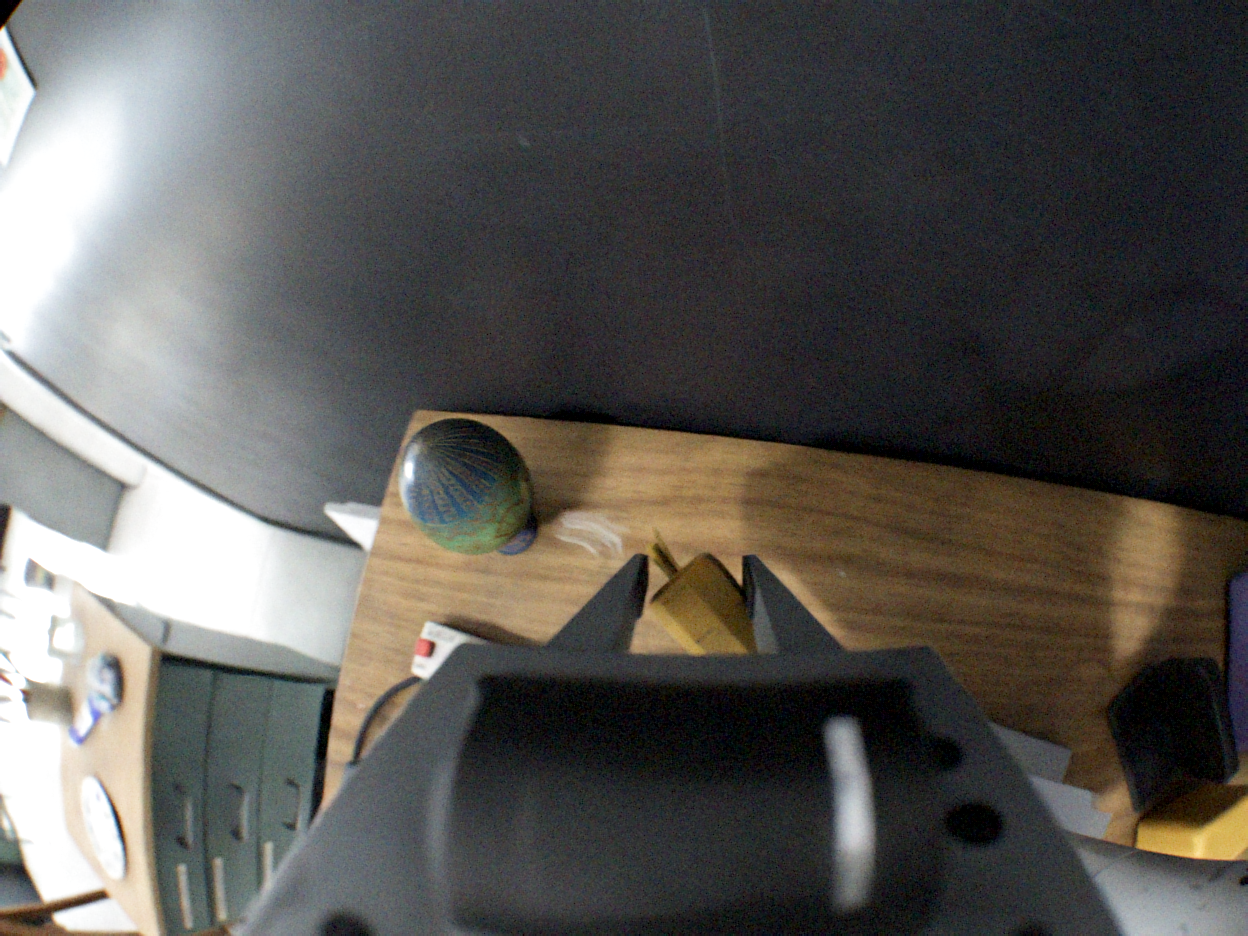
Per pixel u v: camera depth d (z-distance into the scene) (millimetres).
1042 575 308
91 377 414
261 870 522
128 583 1273
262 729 614
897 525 331
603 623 137
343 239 220
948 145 139
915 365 265
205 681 502
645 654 94
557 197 196
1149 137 94
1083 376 231
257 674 635
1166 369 198
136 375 399
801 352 276
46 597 1258
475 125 159
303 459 608
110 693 343
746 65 129
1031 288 189
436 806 53
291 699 699
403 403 406
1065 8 69
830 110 140
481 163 178
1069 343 212
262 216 196
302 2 87
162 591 1255
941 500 335
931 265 196
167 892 294
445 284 257
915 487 340
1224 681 248
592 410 377
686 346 289
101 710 328
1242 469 247
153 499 1413
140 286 238
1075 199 137
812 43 116
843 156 157
